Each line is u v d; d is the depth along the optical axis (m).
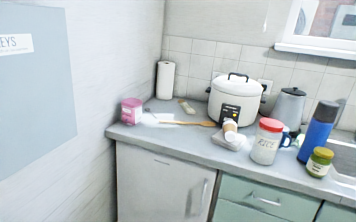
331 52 1.080
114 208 1.291
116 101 1.063
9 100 0.486
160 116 1.200
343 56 1.070
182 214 1.061
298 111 1.068
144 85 1.317
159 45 1.398
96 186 1.058
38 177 0.718
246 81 1.094
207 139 1.016
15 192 0.650
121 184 1.133
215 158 0.882
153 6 1.211
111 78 0.984
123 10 0.959
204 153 0.907
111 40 0.925
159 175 1.023
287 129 0.994
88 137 0.919
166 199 1.062
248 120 1.122
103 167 1.081
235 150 0.937
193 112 1.278
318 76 1.198
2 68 0.458
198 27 1.327
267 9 1.176
